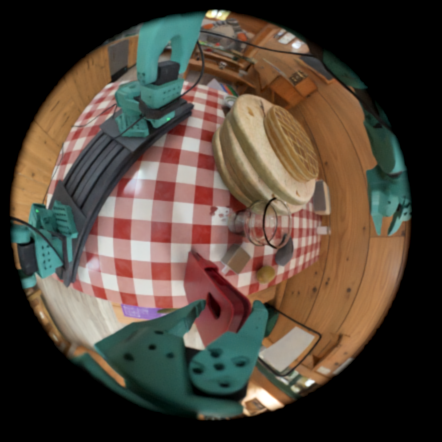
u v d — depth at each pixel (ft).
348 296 0.646
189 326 0.197
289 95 1.477
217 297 0.264
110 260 0.529
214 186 0.806
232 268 0.717
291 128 0.477
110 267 0.523
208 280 0.344
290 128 0.475
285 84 1.186
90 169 0.396
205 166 0.790
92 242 0.485
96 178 0.419
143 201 0.637
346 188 1.069
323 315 0.963
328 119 1.019
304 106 1.476
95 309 1.705
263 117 0.564
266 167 0.513
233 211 0.846
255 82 3.023
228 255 0.762
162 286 0.641
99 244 0.507
